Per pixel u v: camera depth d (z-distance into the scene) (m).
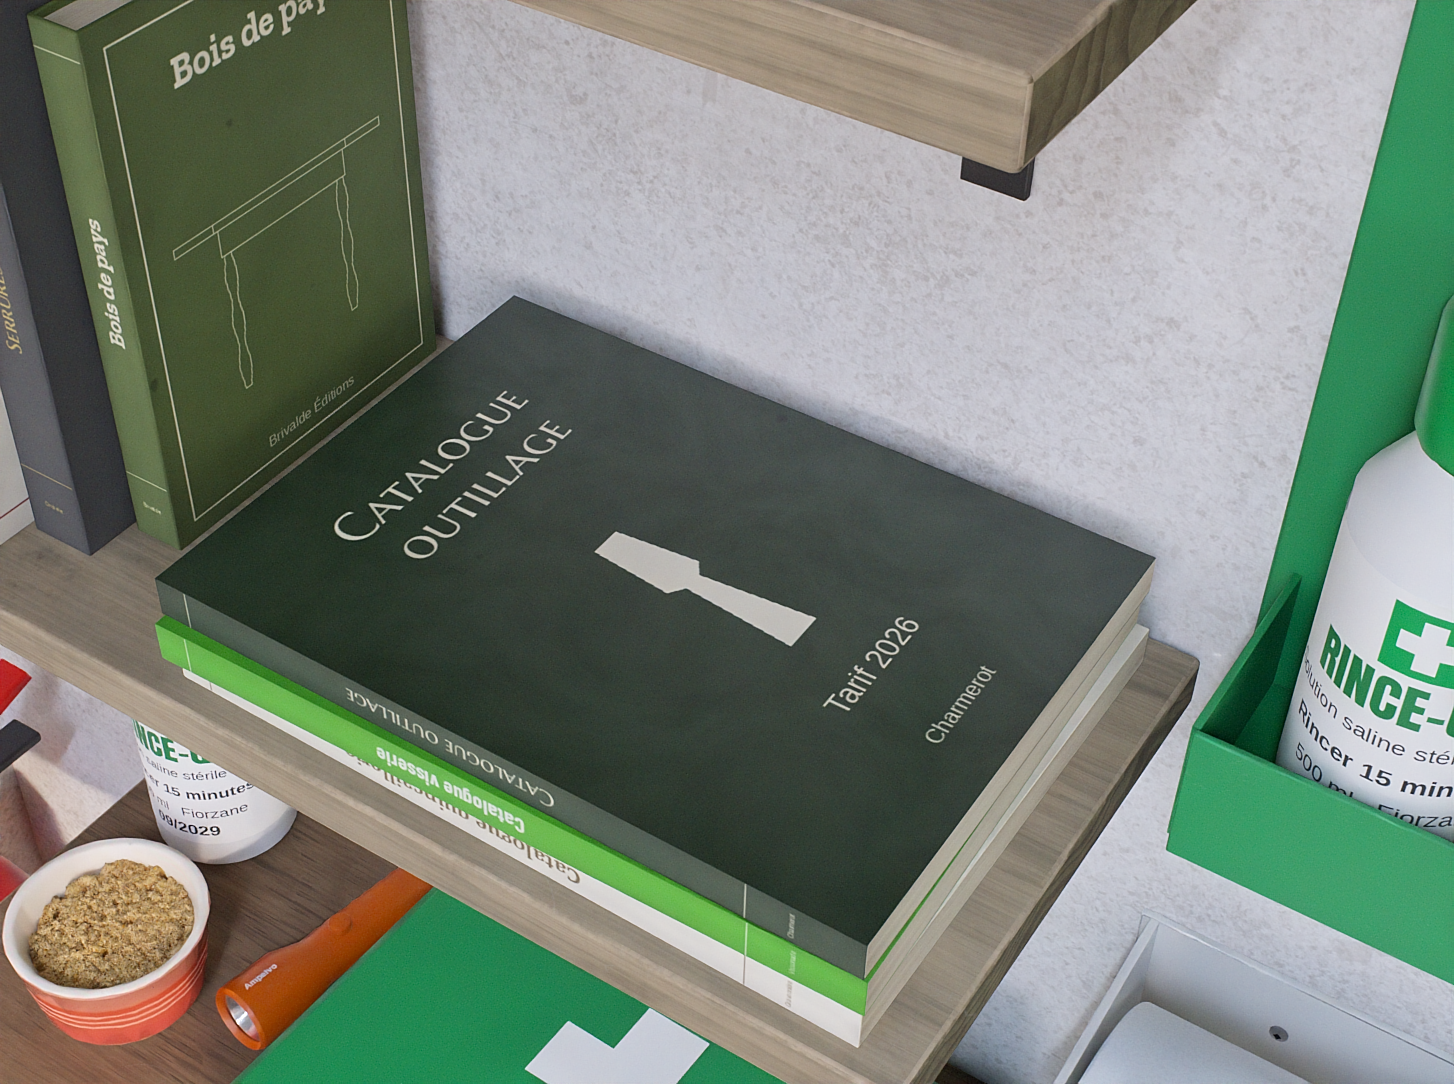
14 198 0.678
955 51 0.399
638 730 0.652
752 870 0.612
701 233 0.772
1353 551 0.602
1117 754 0.715
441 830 0.683
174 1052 0.971
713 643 0.682
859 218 0.727
